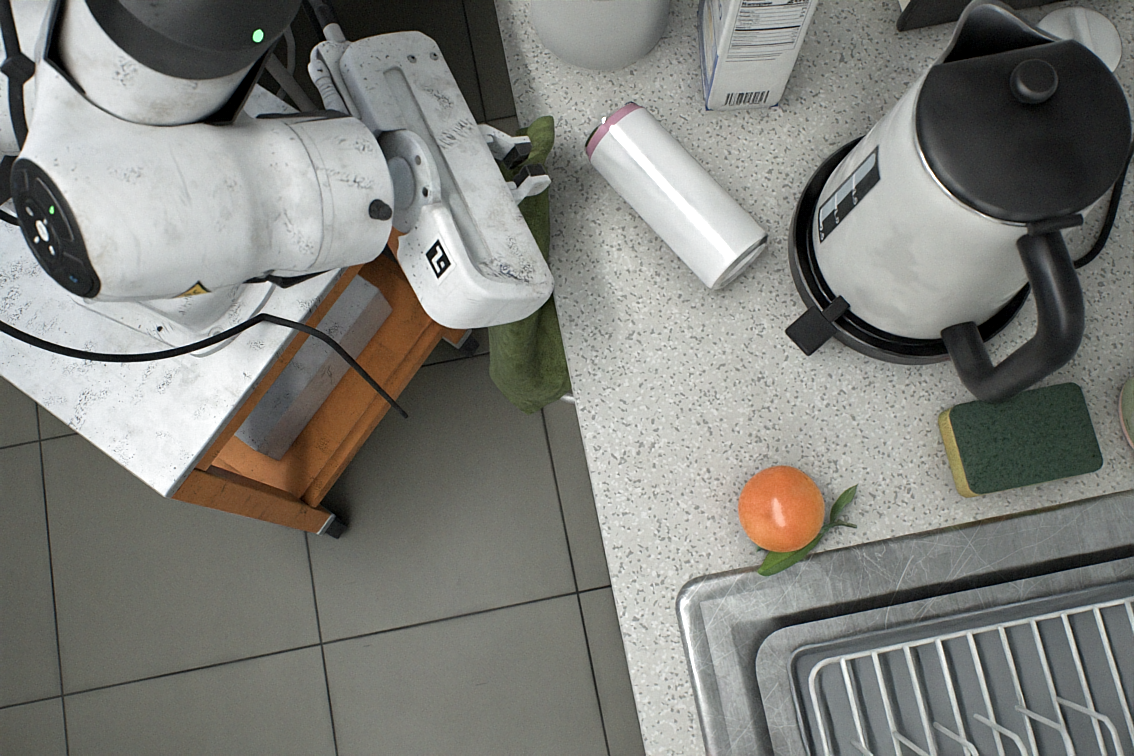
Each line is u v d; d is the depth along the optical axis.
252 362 0.994
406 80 0.647
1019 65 0.550
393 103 0.632
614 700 1.541
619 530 0.742
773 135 0.803
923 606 0.730
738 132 0.804
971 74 0.571
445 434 1.631
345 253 0.579
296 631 1.572
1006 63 0.572
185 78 0.490
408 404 1.642
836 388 0.760
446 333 1.521
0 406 1.655
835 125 0.804
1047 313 0.564
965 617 0.710
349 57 0.630
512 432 1.629
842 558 0.730
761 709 0.716
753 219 0.743
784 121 0.805
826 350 0.766
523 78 0.817
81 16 0.475
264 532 1.604
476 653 1.559
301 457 1.406
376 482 1.617
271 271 0.561
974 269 0.619
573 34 0.773
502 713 1.540
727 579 0.729
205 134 0.523
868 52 0.816
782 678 0.722
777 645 0.727
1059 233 0.570
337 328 1.338
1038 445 0.716
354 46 0.635
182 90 0.502
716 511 0.743
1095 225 0.782
